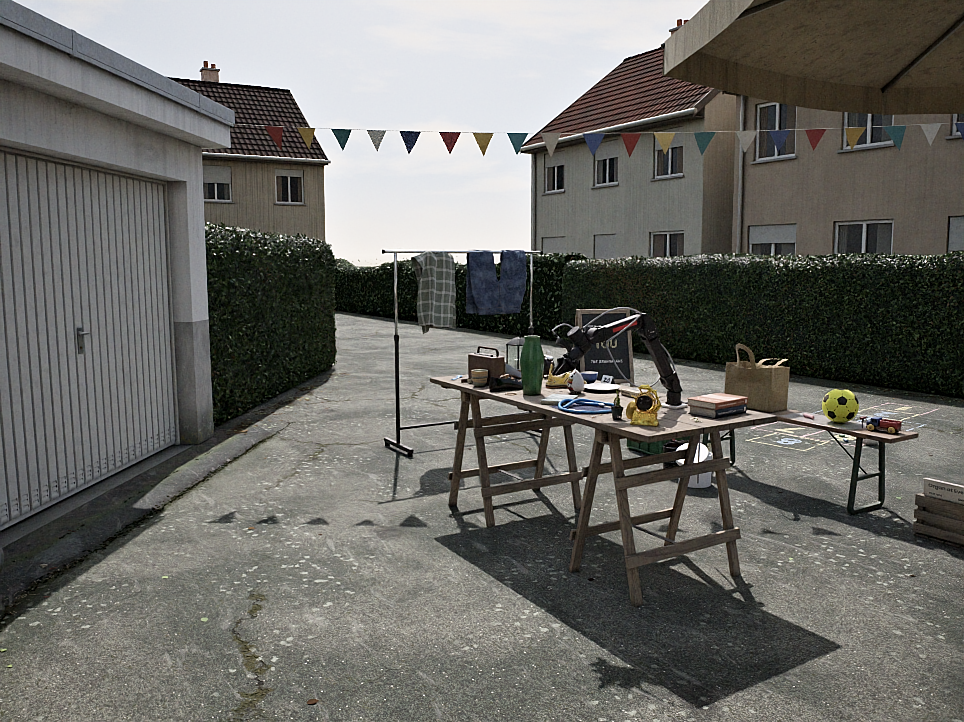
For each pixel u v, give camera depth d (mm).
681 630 2932
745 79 2774
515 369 4356
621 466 3203
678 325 11273
